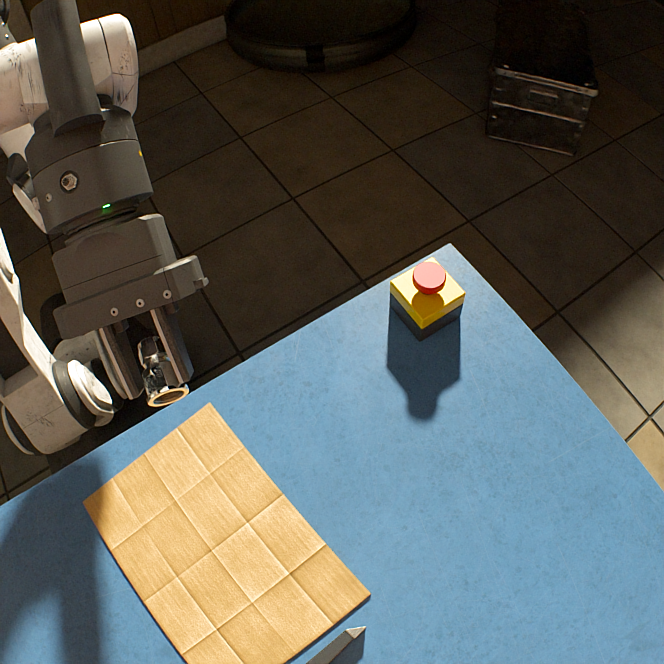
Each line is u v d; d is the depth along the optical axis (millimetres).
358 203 1898
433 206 1873
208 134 2165
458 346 673
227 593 531
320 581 535
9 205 2072
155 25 2328
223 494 590
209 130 2179
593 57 2398
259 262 1789
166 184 2024
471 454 601
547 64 1769
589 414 613
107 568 549
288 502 582
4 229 1995
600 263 1713
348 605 519
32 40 308
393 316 701
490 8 2675
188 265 370
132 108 398
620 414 1437
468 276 726
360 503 581
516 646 484
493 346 670
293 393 654
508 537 548
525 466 588
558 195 1879
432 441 613
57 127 295
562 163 1968
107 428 1332
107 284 357
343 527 568
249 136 2134
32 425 847
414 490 585
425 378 654
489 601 513
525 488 575
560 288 1670
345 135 2096
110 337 375
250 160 2054
